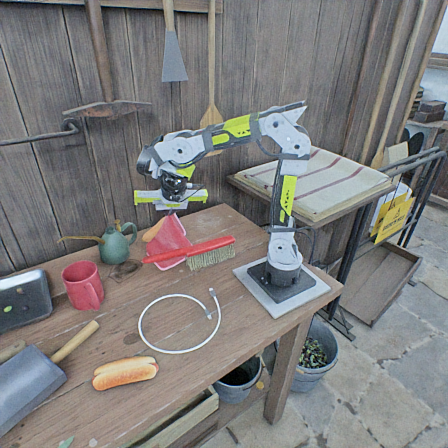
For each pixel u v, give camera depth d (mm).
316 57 1184
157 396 584
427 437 1285
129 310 757
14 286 803
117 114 755
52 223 865
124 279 847
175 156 659
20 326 689
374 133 1737
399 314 1863
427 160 1519
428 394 1444
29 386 586
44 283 791
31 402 516
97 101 787
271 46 1033
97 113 726
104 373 580
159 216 1086
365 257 2036
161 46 818
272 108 639
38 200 813
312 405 1387
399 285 1769
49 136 686
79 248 954
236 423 1311
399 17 1251
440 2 1527
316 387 1459
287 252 765
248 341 696
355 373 1527
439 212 2977
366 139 1546
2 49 626
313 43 1140
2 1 591
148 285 832
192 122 988
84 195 884
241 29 936
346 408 1380
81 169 844
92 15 637
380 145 1678
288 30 1046
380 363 1582
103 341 680
